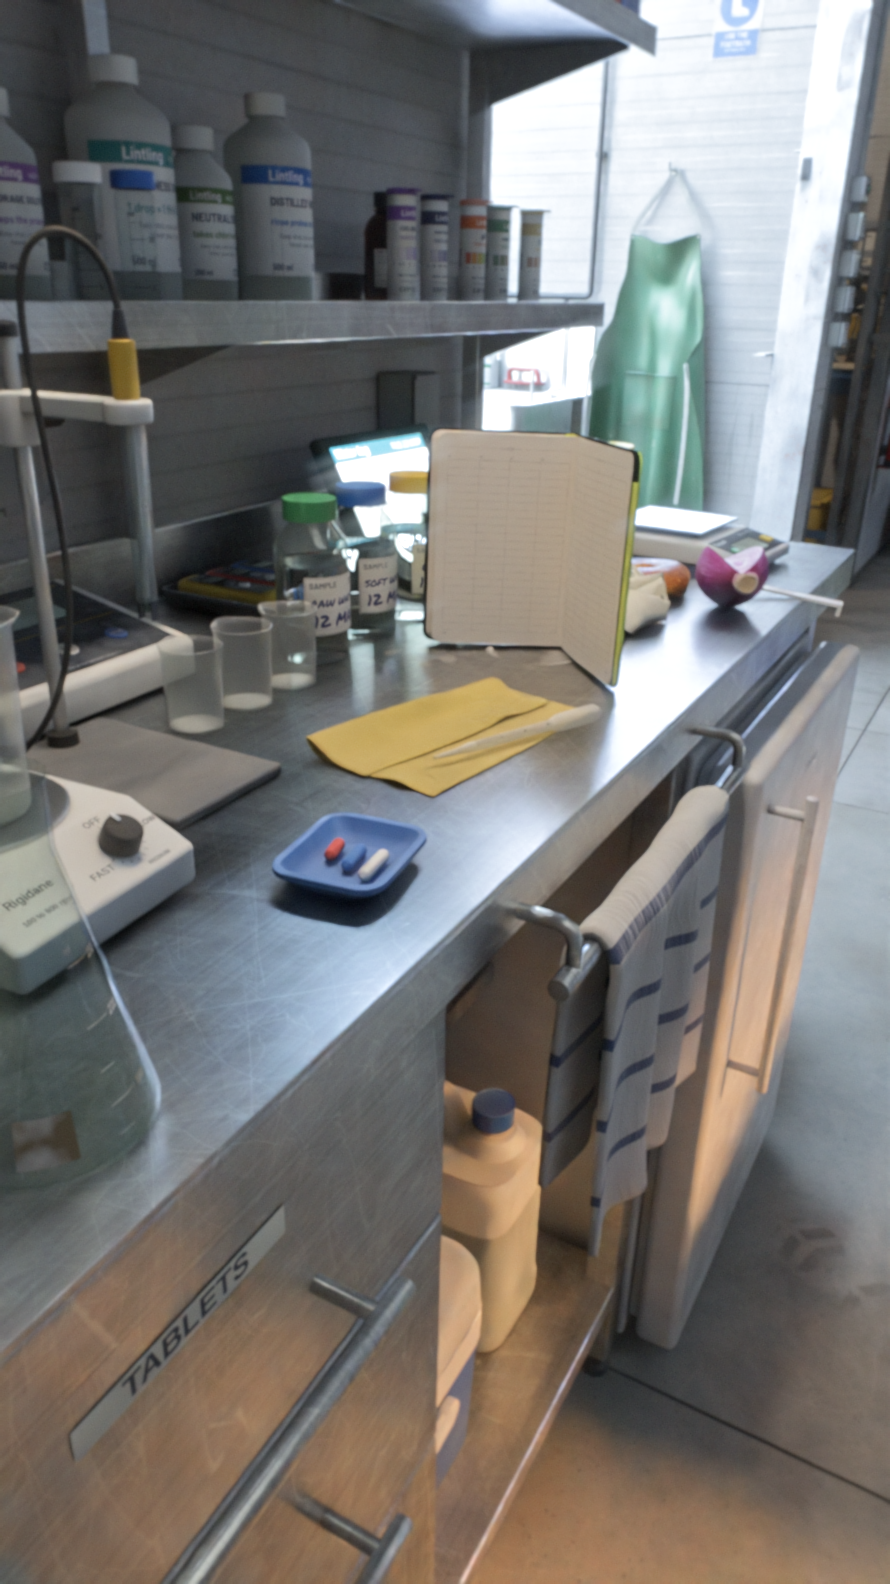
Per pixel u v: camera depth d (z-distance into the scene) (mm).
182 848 552
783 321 3432
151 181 743
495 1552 1131
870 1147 1682
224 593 1032
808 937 2229
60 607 860
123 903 517
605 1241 1220
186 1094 424
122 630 842
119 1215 368
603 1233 1217
